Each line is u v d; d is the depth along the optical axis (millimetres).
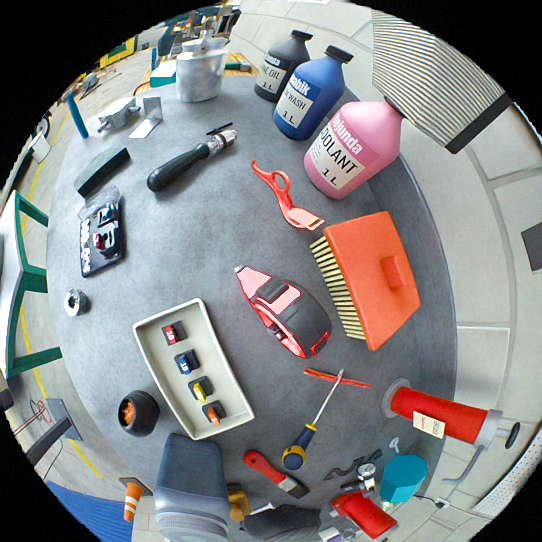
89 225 143
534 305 92
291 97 179
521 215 83
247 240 230
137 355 175
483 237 166
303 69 124
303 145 270
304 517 207
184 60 80
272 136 249
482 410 134
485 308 194
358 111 133
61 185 106
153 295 188
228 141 204
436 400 221
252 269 231
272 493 219
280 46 105
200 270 209
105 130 129
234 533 175
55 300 122
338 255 205
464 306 236
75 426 536
